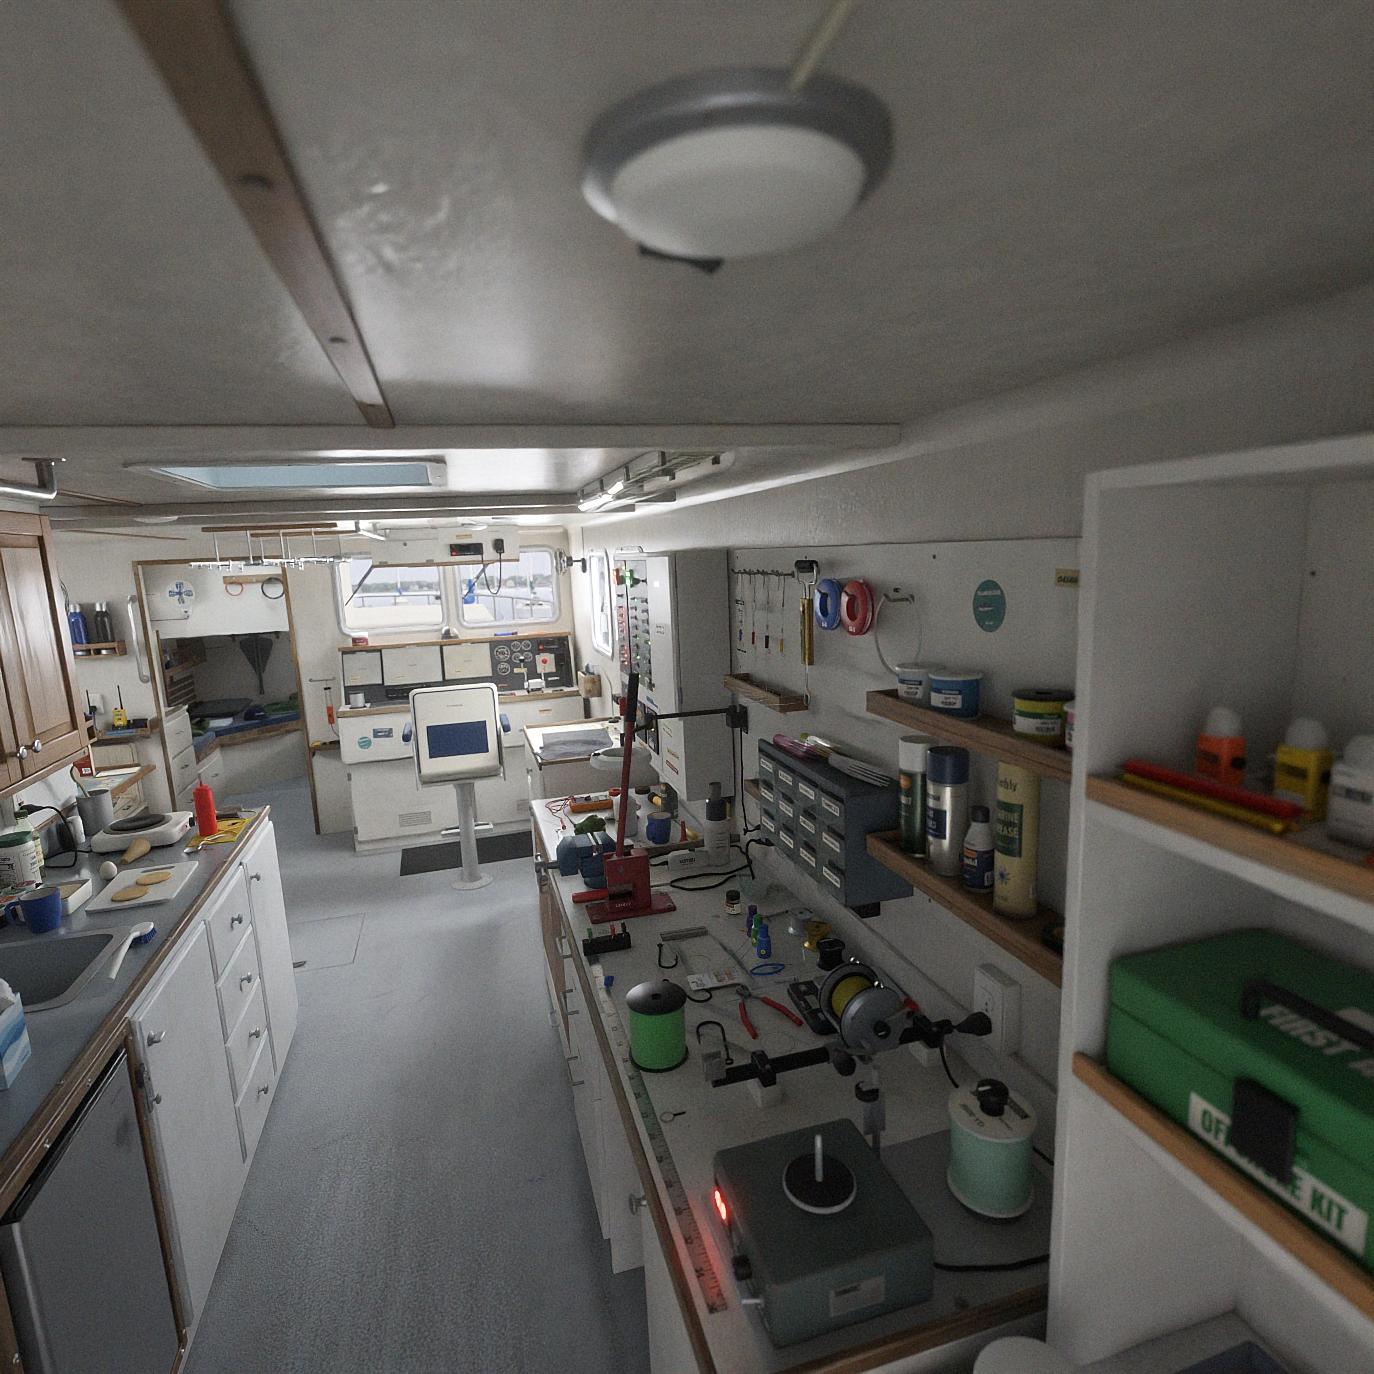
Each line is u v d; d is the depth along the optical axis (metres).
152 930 2.017
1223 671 0.783
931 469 1.376
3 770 1.856
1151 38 0.322
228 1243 2.190
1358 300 0.698
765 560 2.106
